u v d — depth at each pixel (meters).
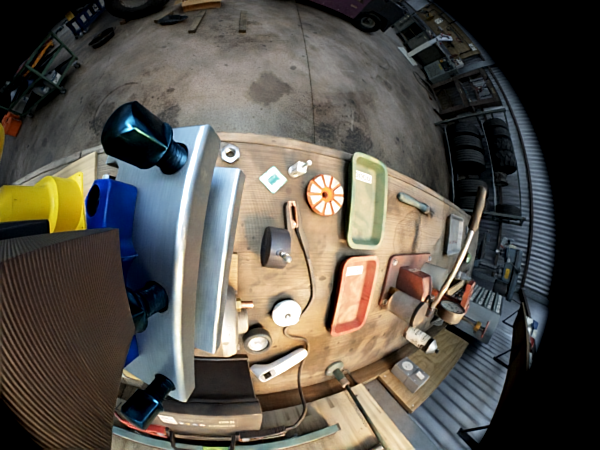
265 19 0.808
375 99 1.196
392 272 0.383
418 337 0.406
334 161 0.314
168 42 0.747
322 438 0.221
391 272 0.382
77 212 0.216
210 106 1.018
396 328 0.465
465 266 0.596
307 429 0.259
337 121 1.189
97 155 0.228
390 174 0.344
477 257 0.815
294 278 0.343
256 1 0.661
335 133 1.207
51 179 0.144
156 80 0.866
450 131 1.181
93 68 0.586
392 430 0.166
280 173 0.297
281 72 1.027
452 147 1.278
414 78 1.204
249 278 0.327
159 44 0.731
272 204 0.309
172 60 0.834
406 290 0.352
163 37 0.705
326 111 1.158
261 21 0.815
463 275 0.508
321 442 0.209
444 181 1.607
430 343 0.344
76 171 0.212
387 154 1.327
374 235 0.343
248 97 1.046
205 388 0.244
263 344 0.319
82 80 0.593
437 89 1.132
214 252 0.079
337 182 0.293
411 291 0.334
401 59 1.097
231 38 0.857
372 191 0.336
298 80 1.064
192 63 0.885
